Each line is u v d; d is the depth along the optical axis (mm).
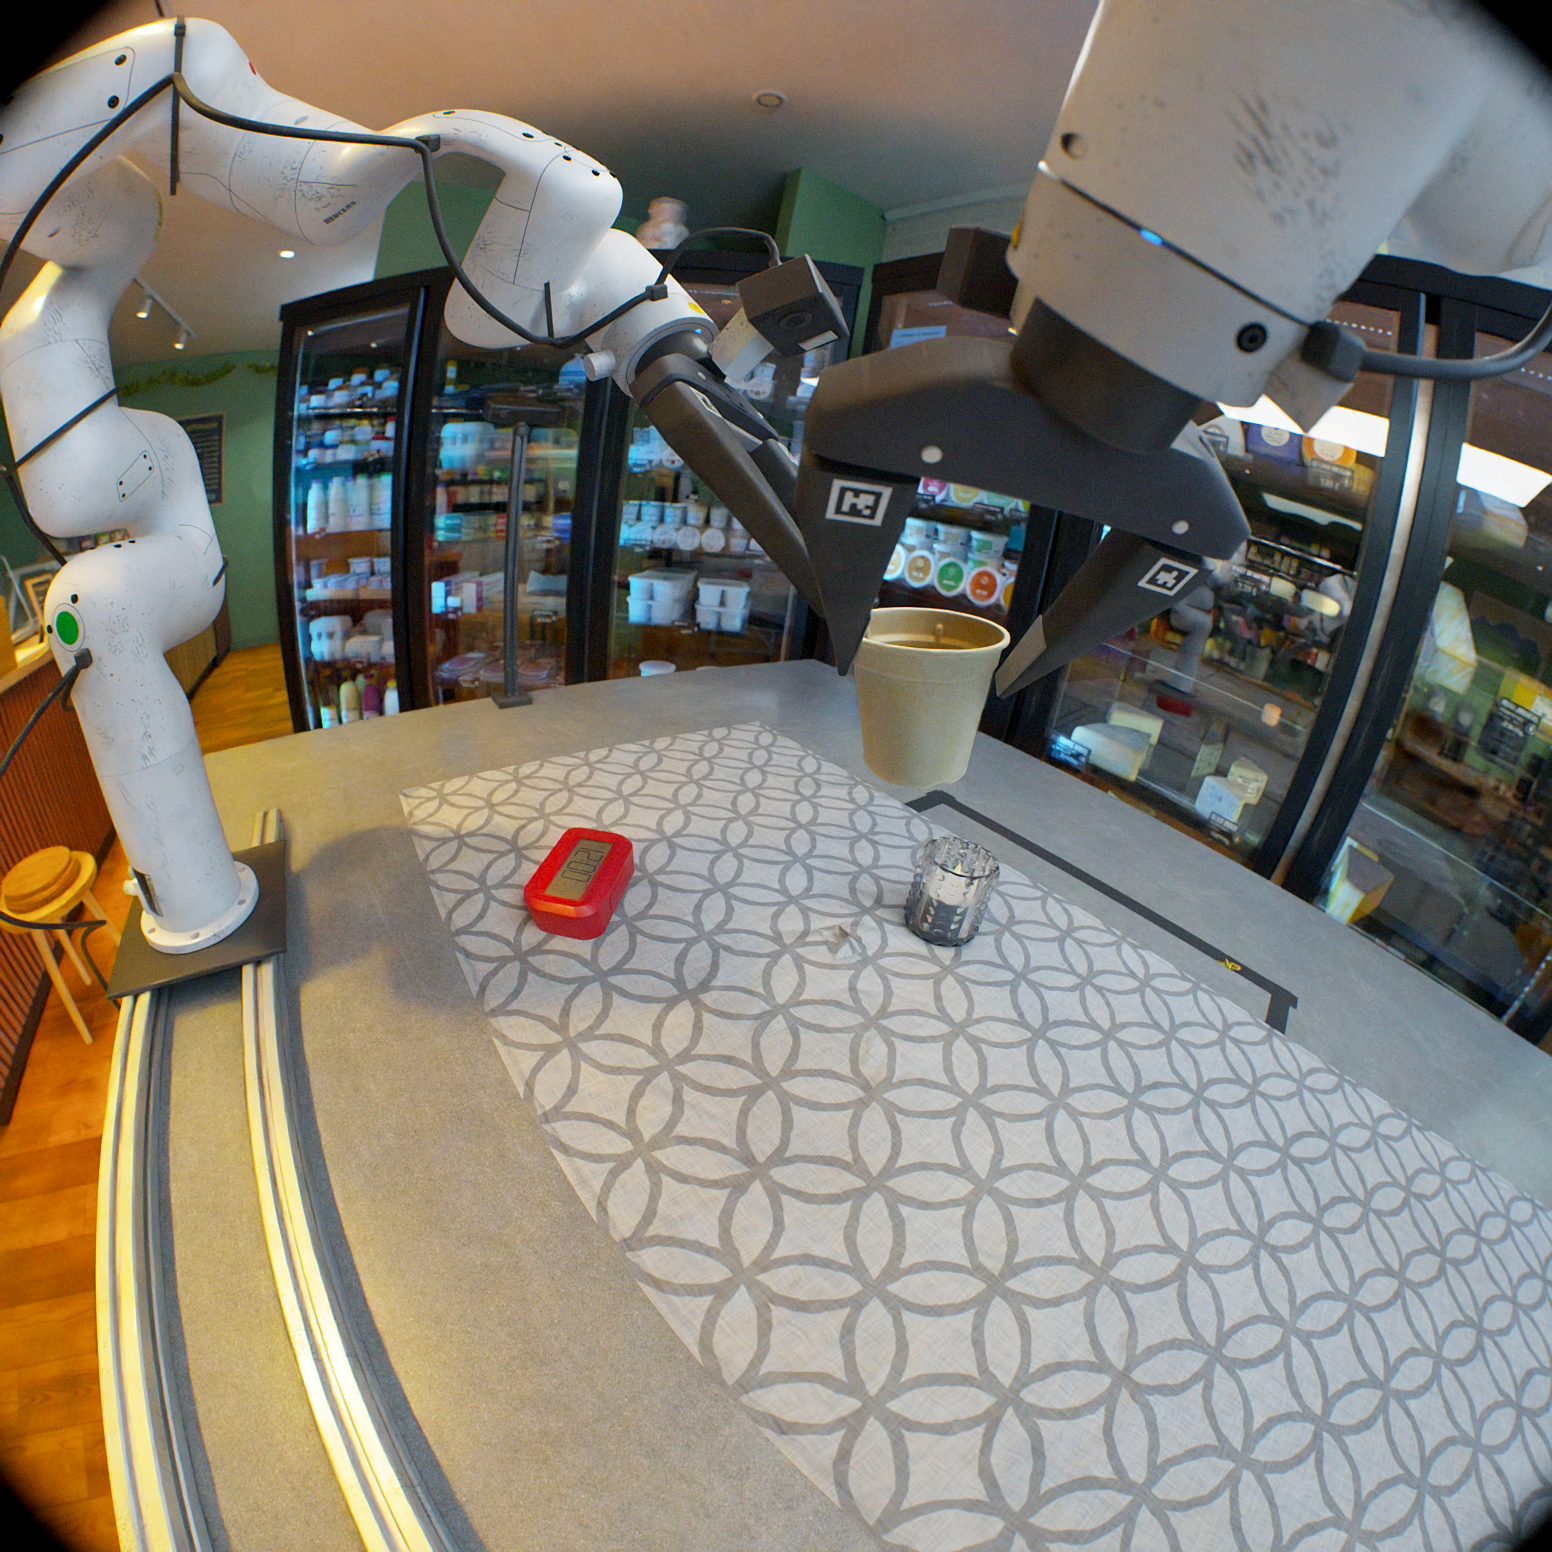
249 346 2634
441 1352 175
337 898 456
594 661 1654
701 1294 242
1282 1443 126
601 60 804
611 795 713
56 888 712
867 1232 289
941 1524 130
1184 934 602
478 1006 395
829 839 695
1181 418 110
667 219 1225
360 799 609
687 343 291
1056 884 672
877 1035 439
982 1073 411
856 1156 339
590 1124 330
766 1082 386
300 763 656
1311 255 51
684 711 1004
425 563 1491
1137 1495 126
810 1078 394
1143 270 72
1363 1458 96
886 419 138
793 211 1559
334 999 358
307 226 167
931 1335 229
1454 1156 271
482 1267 226
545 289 250
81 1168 535
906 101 980
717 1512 134
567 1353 196
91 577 182
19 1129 487
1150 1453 146
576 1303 223
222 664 3501
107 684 214
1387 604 606
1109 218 67
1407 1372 129
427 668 1643
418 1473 114
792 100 1040
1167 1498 120
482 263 222
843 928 535
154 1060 234
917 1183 323
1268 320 67
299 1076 290
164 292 1339
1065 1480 143
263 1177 199
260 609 3909
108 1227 122
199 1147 211
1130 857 758
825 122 1151
